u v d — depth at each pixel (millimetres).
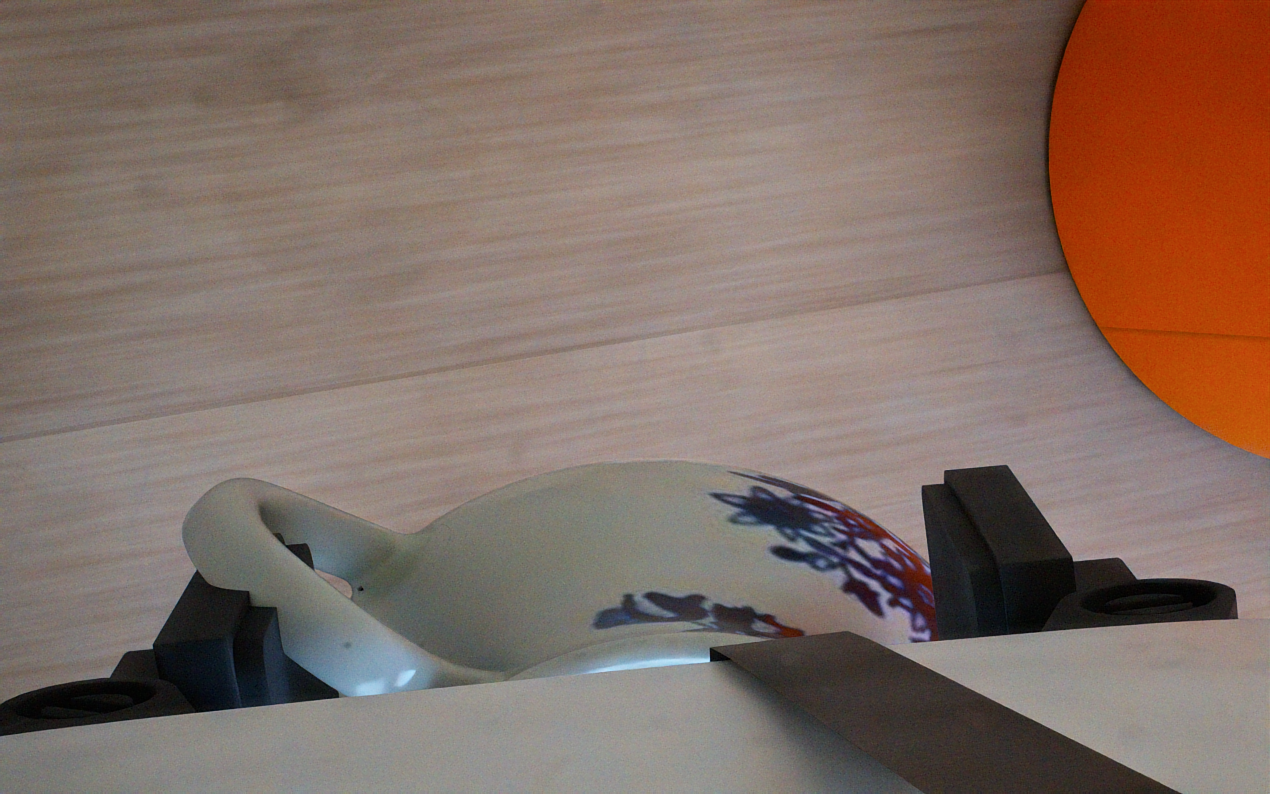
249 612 226
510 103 367
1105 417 414
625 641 228
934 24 393
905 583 274
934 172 396
